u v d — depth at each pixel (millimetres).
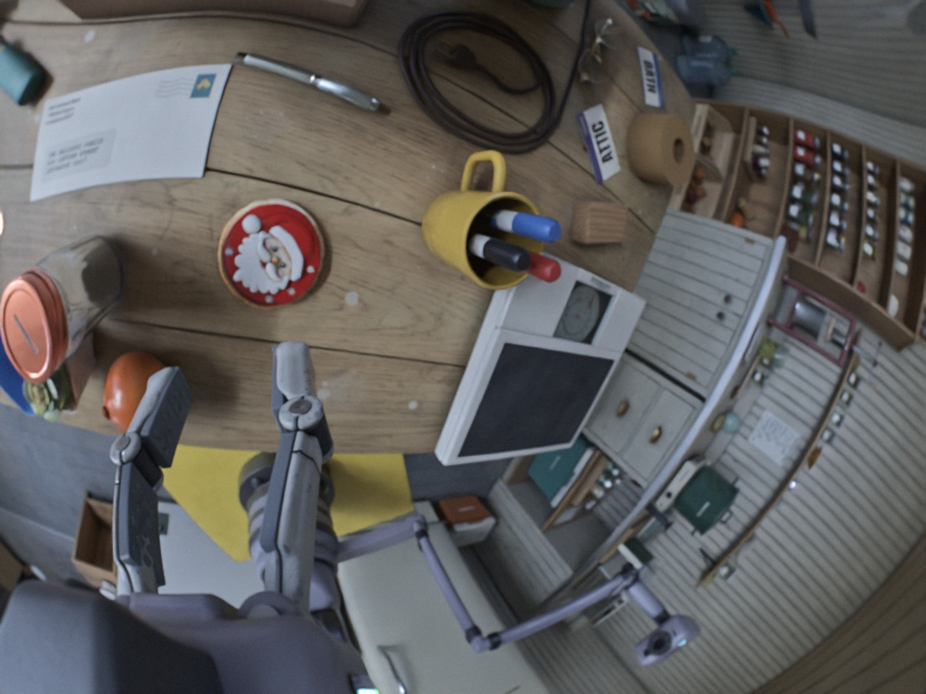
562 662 1523
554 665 1495
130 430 60
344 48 185
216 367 268
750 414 1350
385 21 182
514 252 203
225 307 250
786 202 978
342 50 185
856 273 635
